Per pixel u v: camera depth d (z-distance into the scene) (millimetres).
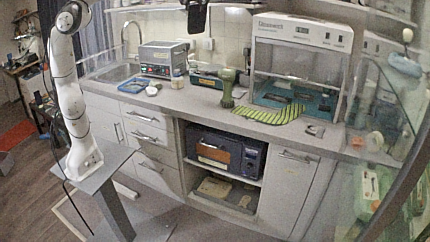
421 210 407
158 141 1349
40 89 2345
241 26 1389
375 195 519
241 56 1488
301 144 887
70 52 729
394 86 933
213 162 1261
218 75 1055
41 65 2412
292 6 1195
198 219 1546
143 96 1239
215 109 1111
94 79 1494
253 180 1192
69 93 740
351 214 966
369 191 535
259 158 1106
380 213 209
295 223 1193
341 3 885
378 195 517
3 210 1293
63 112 744
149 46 1365
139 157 1534
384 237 639
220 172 1277
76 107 752
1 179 1606
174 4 1228
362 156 794
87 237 1312
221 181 1602
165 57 1352
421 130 159
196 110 1103
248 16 1337
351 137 906
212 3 1132
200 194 1501
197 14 990
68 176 878
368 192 526
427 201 391
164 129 1273
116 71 1728
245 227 1482
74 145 890
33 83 2222
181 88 1323
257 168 1141
